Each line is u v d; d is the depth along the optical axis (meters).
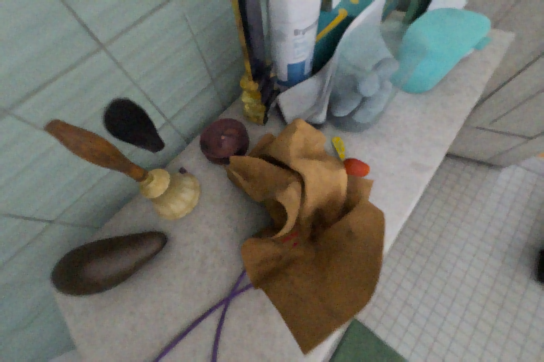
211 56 0.275
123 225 0.266
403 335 0.784
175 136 0.308
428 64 0.239
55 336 0.360
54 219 0.237
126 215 0.272
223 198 0.258
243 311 0.199
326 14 0.260
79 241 0.282
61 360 0.428
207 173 0.280
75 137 0.135
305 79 0.300
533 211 0.891
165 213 0.249
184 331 0.200
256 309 0.198
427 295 0.825
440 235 0.911
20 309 0.272
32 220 0.219
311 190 0.177
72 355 0.450
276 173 0.192
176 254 0.236
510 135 0.830
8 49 0.142
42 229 0.233
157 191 0.215
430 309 0.804
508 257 0.835
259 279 0.195
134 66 0.210
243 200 0.252
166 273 0.228
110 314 0.219
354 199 0.182
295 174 0.204
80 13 0.159
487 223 0.901
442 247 0.890
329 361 0.783
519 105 0.725
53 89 0.172
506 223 0.888
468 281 0.822
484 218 0.911
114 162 0.164
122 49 0.193
